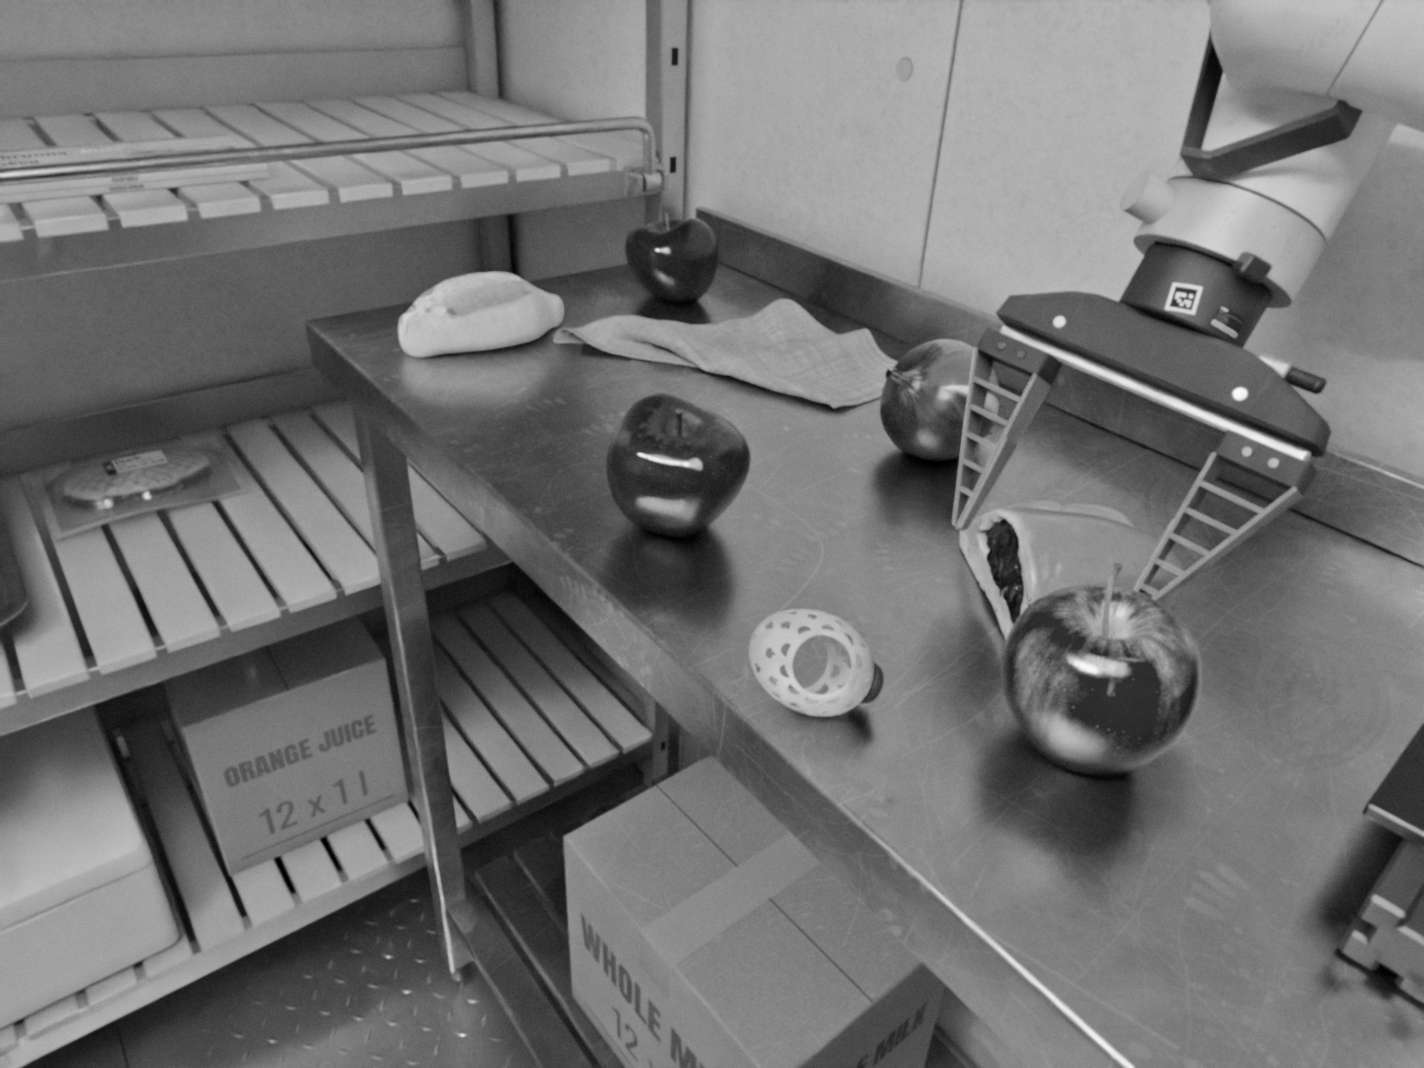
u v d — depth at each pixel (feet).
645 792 3.263
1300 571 1.823
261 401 4.272
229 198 2.584
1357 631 1.672
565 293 2.957
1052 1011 1.077
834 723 1.427
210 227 2.573
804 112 2.893
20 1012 3.309
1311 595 1.758
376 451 2.796
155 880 3.417
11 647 4.140
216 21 3.622
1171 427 2.173
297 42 3.808
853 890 1.324
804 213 3.015
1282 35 1.217
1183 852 1.253
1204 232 1.423
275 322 4.213
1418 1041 1.050
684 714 1.568
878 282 2.738
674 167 3.338
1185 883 1.212
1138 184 1.485
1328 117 1.272
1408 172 1.765
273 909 3.737
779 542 1.832
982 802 1.310
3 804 3.448
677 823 3.158
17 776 3.558
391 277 4.433
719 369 2.463
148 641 2.993
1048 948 1.127
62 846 3.308
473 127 3.547
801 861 3.050
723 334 2.576
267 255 4.078
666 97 3.205
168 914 3.517
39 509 3.975
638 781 5.060
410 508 2.945
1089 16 2.141
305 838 3.976
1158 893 1.198
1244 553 1.868
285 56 3.759
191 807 4.134
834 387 2.427
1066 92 2.233
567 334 2.637
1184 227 1.442
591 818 4.216
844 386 2.442
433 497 3.783
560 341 2.617
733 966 2.737
